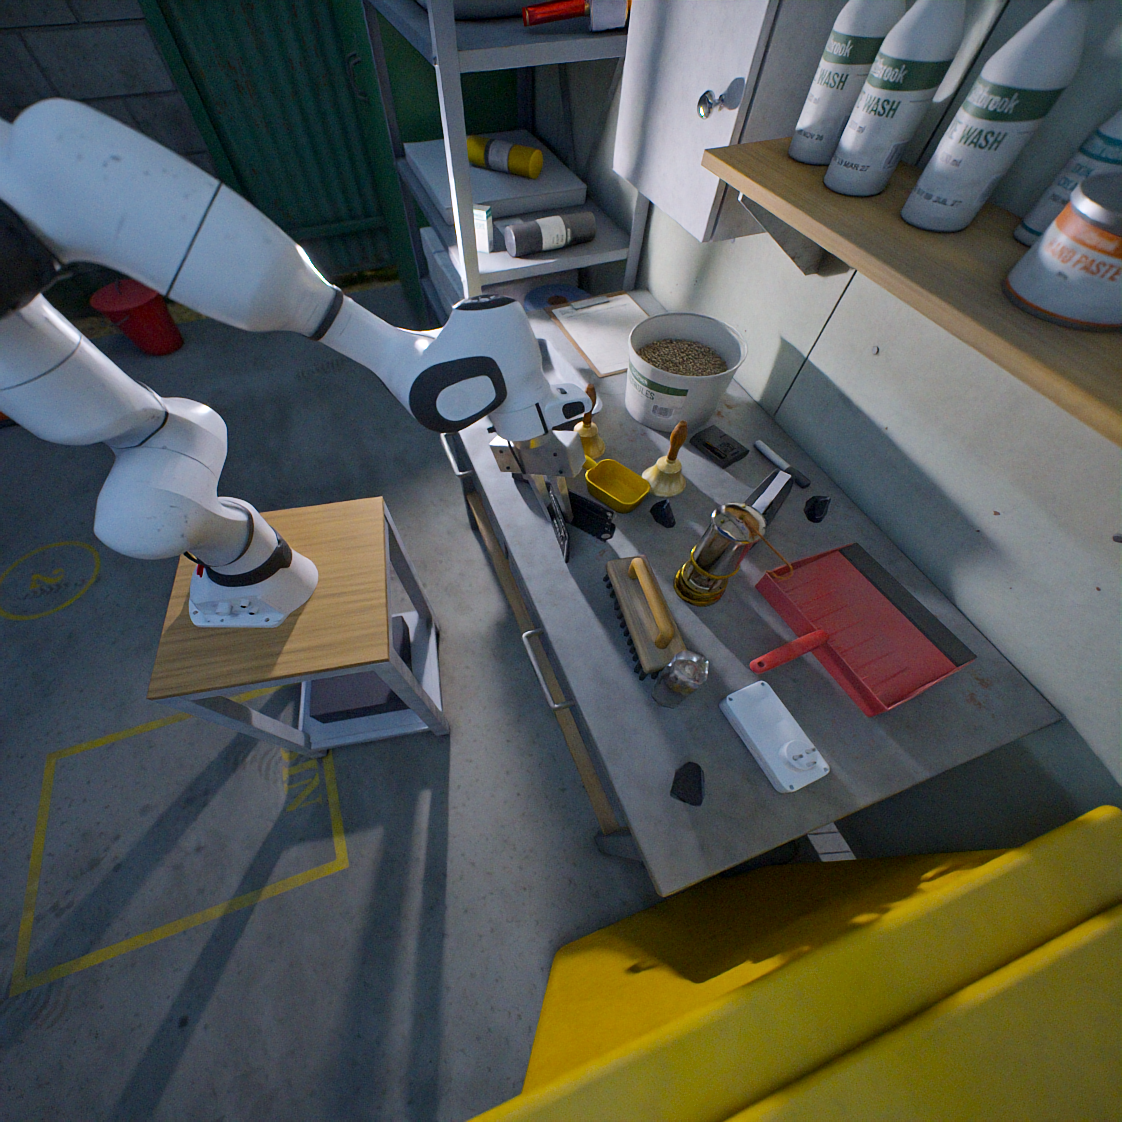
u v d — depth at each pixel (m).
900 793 1.037
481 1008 1.141
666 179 0.884
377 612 0.900
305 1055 1.099
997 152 0.476
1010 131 0.462
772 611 0.783
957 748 0.667
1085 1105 0.371
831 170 0.594
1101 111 0.485
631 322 1.226
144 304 2.308
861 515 0.890
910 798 1.015
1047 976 0.413
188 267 0.393
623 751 0.666
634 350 0.982
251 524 0.744
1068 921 0.447
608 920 1.231
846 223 0.557
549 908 1.245
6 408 0.480
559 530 0.807
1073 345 0.427
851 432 0.869
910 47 0.486
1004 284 0.475
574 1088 0.390
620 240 1.280
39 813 1.367
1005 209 0.577
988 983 0.413
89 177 0.346
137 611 1.718
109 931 1.223
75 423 0.508
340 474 2.074
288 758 1.445
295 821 1.356
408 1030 1.121
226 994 1.156
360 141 2.314
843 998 0.419
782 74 0.676
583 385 1.029
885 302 0.741
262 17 1.910
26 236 0.347
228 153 2.201
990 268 0.500
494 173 1.409
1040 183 0.542
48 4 1.871
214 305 0.423
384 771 1.426
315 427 2.236
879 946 0.438
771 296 0.939
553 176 1.395
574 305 1.256
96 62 2.023
